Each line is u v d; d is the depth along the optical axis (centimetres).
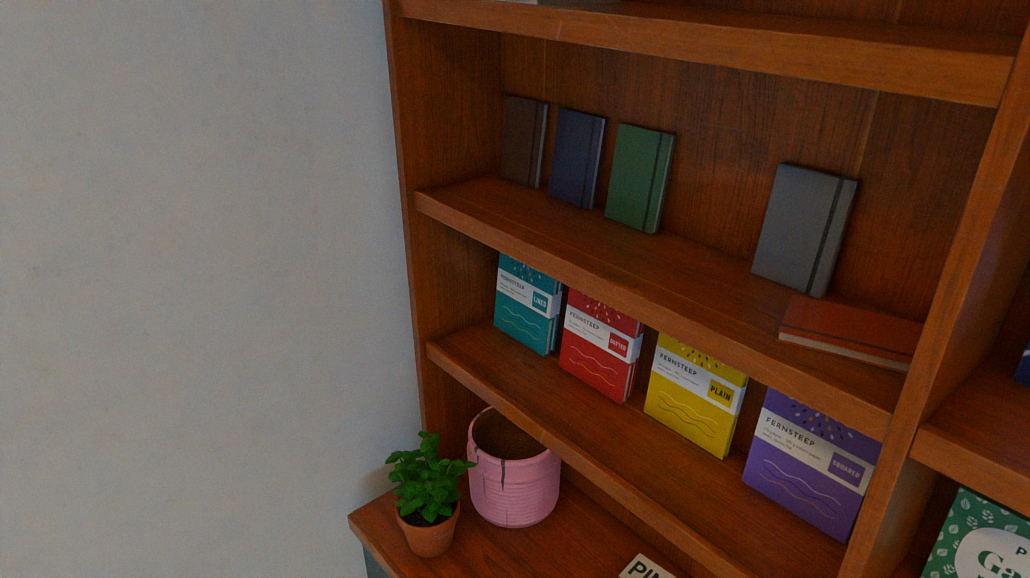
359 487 139.3
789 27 63.4
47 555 100.5
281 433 121.1
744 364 68.2
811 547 82.7
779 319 73.5
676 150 89.8
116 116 85.7
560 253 88.7
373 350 128.3
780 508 88.3
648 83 89.8
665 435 101.2
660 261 86.5
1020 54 42.8
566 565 118.2
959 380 61.7
